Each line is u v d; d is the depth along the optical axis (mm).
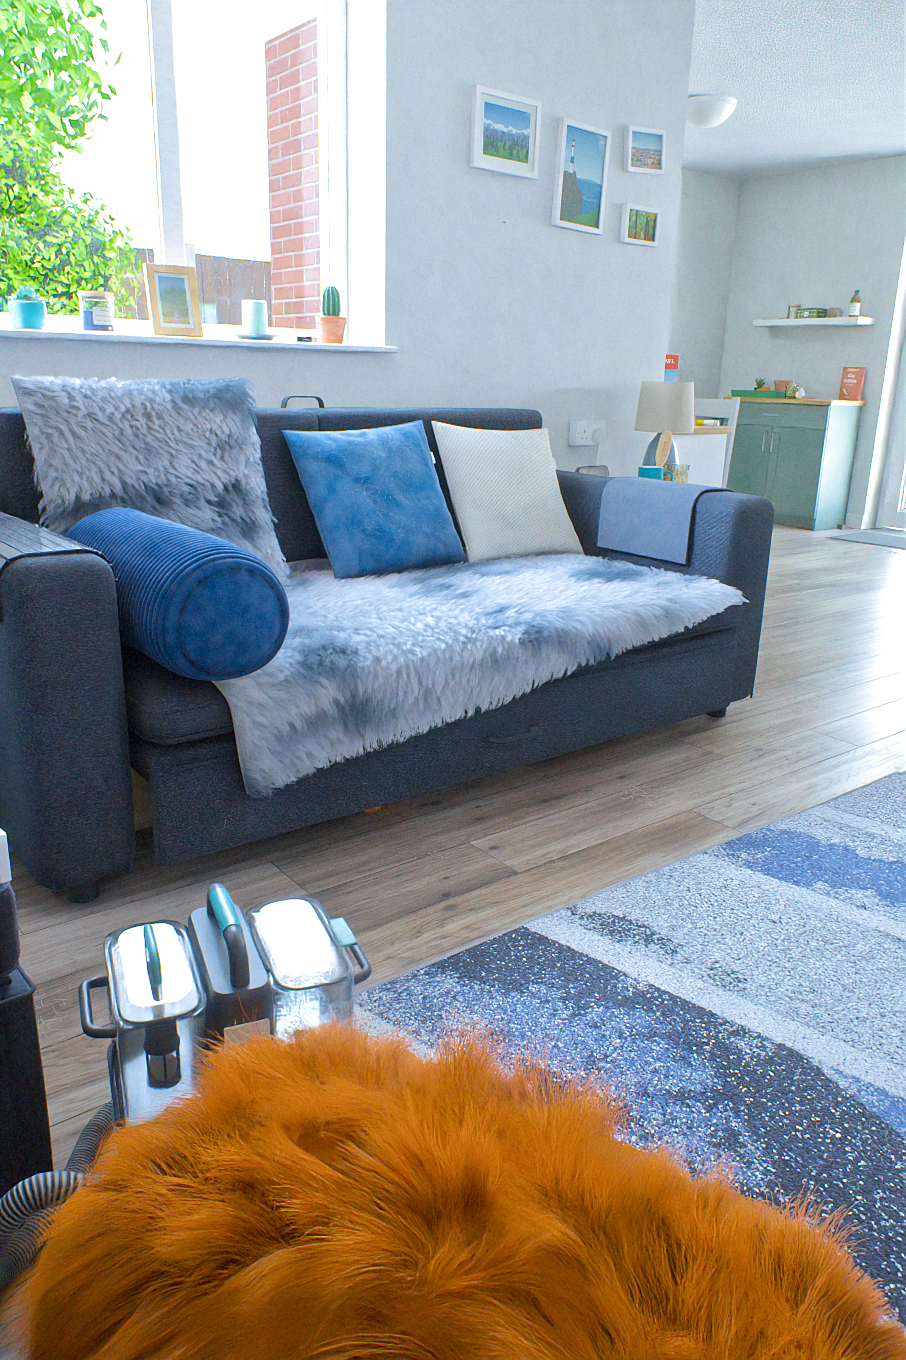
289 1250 598
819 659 3474
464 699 2028
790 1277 643
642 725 2470
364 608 2197
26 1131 1099
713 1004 1512
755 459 6766
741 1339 569
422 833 2076
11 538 1682
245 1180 661
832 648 3624
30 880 1844
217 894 1140
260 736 1744
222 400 2293
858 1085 1345
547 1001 1508
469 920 1750
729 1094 1322
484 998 1511
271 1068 744
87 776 1655
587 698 2313
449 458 2784
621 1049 1405
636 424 3517
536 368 3288
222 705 1716
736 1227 647
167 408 2216
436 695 1965
